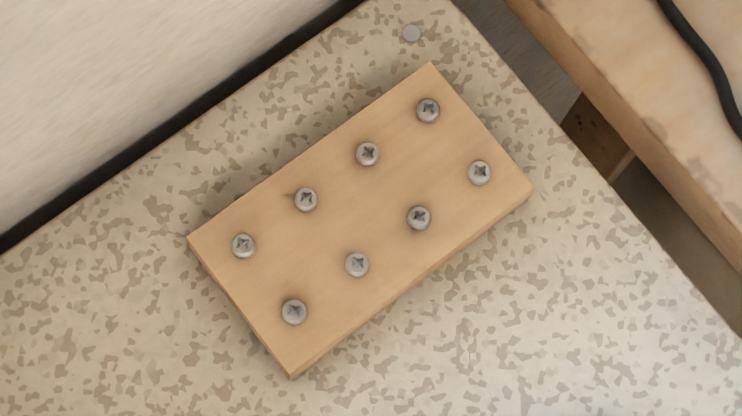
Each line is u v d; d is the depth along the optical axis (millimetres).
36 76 419
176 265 495
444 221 490
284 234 486
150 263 495
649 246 506
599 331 495
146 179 505
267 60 544
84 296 490
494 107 520
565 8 512
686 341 495
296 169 494
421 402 484
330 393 483
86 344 484
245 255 478
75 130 473
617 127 525
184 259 496
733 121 496
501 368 489
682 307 499
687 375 491
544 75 929
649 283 501
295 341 474
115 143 508
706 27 513
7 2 371
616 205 510
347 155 496
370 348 489
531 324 494
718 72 501
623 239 506
